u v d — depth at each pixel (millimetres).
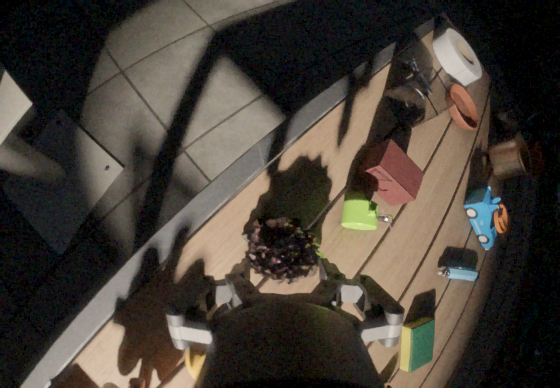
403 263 352
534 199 674
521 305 1198
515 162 449
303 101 1206
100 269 753
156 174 897
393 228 354
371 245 333
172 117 953
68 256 706
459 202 434
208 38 1067
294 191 303
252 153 290
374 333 122
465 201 444
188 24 1039
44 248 665
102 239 776
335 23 1423
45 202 685
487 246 435
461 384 380
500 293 473
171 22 1005
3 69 265
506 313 484
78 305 687
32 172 514
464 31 2467
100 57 848
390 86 408
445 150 443
